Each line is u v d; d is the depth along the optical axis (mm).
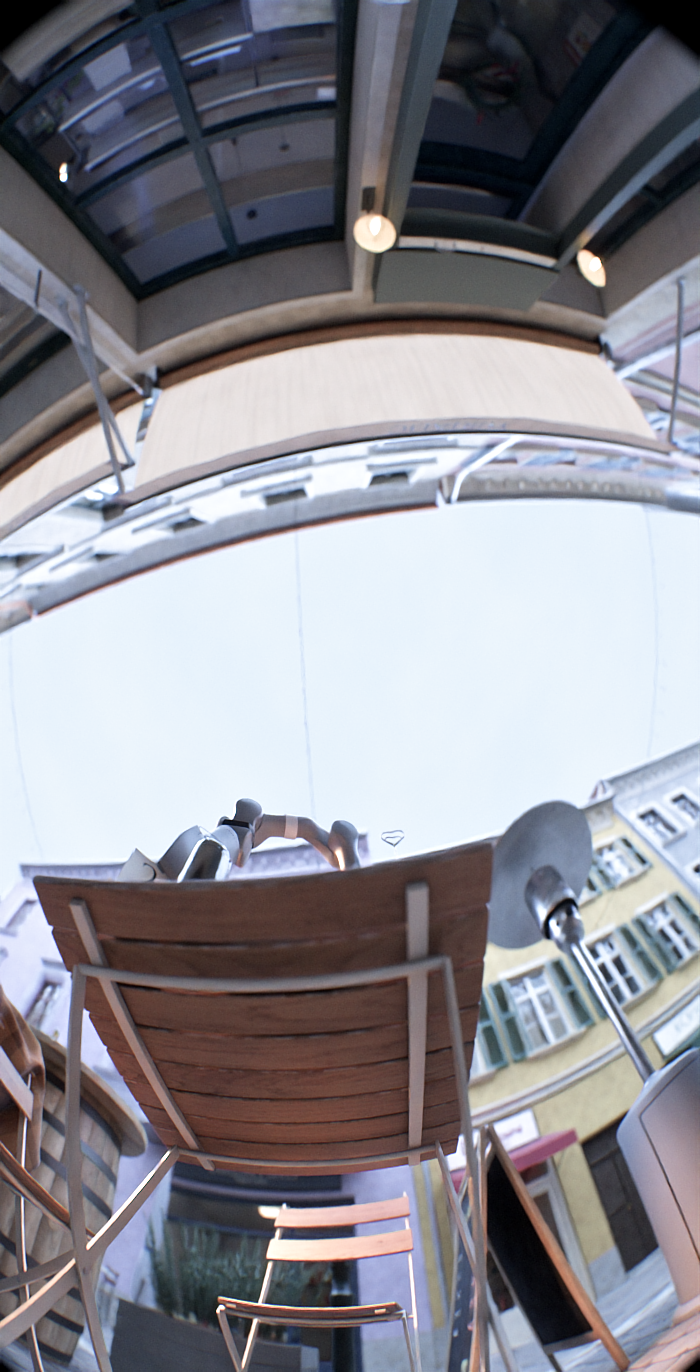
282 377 2125
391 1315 305
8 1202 361
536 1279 555
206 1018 423
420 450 5622
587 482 8341
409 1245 576
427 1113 490
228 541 9188
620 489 8261
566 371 2121
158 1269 716
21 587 6660
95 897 381
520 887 2099
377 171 1031
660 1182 479
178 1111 472
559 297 1937
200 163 1009
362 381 2049
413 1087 453
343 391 2023
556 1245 536
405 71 518
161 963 402
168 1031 432
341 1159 493
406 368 2086
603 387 2078
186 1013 421
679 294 1204
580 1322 291
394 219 1233
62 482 2179
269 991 413
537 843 2034
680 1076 661
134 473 4050
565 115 660
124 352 1854
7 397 1864
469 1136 277
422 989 407
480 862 385
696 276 1012
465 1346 395
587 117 582
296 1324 379
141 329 1910
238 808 800
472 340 2247
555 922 1624
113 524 5603
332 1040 435
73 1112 280
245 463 1843
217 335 2110
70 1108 278
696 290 1130
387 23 316
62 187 708
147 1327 435
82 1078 916
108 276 1428
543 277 1526
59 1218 231
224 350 2311
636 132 407
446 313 2257
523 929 2100
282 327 2234
